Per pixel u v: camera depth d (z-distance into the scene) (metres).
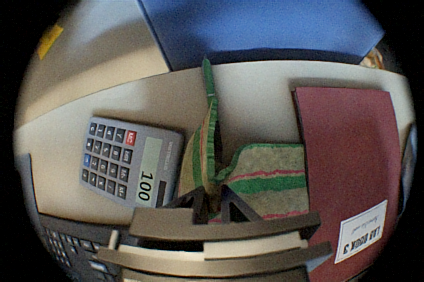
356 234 0.172
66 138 0.228
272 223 0.070
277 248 0.063
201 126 0.174
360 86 0.216
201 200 0.103
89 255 0.182
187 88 0.226
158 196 0.191
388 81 0.214
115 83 1.042
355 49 0.243
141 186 0.194
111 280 0.176
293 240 0.064
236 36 0.231
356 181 0.184
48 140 0.231
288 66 0.224
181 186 0.171
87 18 1.190
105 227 0.193
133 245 0.187
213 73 0.227
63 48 1.158
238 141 0.214
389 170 0.180
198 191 0.117
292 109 0.216
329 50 0.260
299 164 0.202
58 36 1.209
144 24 1.099
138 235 0.070
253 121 0.216
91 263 0.180
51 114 0.237
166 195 0.191
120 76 1.046
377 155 0.185
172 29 0.207
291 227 0.067
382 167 0.182
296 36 0.230
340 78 0.219
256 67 0.225
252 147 0.182
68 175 0.220
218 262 0.059
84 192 0.215
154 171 0.195
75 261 0.184
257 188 0.190
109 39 1.105
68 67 1.107
